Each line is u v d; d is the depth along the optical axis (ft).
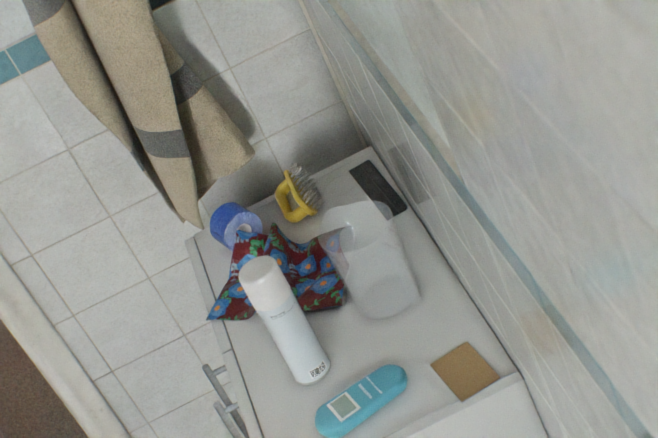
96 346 7.594
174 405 7.995
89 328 7.511
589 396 3.722
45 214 7.030
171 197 6.754
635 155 1.996
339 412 5.385
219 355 7.880
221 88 6.912
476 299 5.536
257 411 5.680
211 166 6.815
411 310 5.806
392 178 6.670
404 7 3.509
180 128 6.358
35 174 6.885
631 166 2.049
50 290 7.299
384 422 5.329
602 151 2.179
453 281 5.850
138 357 7.726
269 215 6.837
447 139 3.959
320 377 5.670
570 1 1.929
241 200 7.325
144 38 6.108
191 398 8.002
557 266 3.167
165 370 7.828
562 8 1.989
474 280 5.231
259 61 6.886
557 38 2.103
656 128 1.825
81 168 6.940
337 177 6.868
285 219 6.750
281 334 5.489
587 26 1.907
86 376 7.662
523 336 4.549
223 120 6.661
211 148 6.709
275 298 5.368
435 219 5.563
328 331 5.915
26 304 7.274
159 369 7.812
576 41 2.003
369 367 5.621
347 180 6.809
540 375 4.645
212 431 8.193
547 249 3.185
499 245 3.993
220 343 6.162
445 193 4.718
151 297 7.514
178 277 7.490
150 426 8.037
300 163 7.300
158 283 7.474
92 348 7.593
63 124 6.773
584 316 3.147
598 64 1.948
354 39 5.179
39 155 6.831
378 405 5.372
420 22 3.371
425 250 6.101
